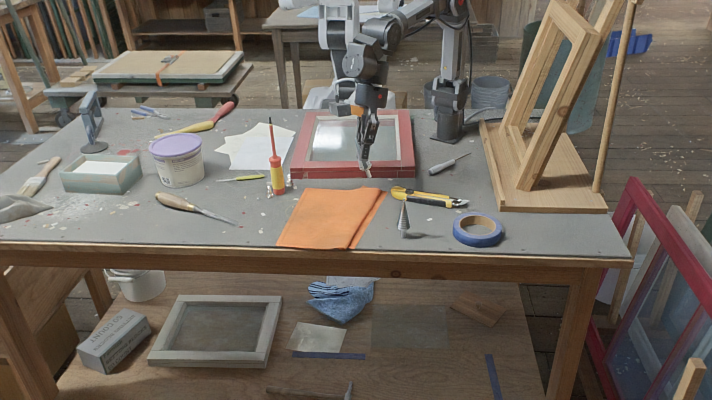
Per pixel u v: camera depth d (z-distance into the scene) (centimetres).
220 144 165.2
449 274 124.1
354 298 195.4
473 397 161.9
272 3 568.2
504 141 149.9
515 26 556.4
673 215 185.6
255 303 195.7
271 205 134.1
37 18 396.5
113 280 192.0
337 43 297.7
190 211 133.2
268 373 172.4
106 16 509.7
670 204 285.7
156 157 139.3
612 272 215.6
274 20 342.8
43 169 152.2
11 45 537.1
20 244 126.2
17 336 151.5
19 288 171.5
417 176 143.8
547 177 137.1
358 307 192.3
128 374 174.5
